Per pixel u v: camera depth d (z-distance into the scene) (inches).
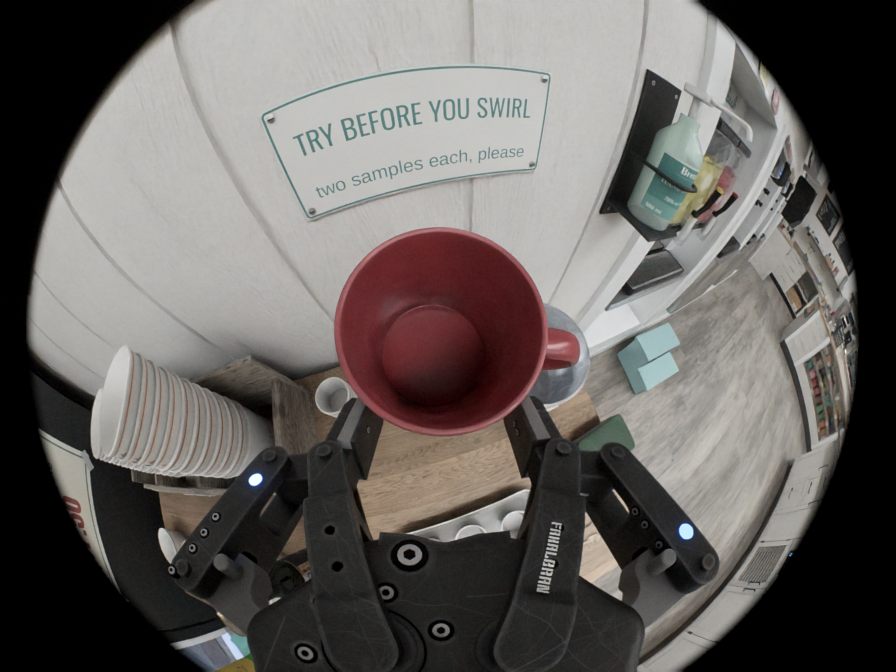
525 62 4.47
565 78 4.96
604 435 11.51
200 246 6.10
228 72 2.20
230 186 5.15
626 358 47.85
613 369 49.52
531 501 2.62
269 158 5.13
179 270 6.22
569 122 6.66
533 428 3.05
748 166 9.04
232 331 10.46
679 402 42.95
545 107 5.95
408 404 5.27
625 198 10.74
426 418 3.89
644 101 5.22
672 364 43.39
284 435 10.35
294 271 9.40
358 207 7.98
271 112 3.91
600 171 9.07
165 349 8.77
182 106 2.06
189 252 5.98
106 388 3.35
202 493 8.97
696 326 52.69
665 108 5.28
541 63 4.48
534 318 3.74
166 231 4.73
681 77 3.39
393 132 5.90
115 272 3.85
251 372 10.20
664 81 3.93
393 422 2.99
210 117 2.99
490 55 4.23
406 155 6.73
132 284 4.92
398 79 4.45
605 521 2.07
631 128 6.75
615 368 49.58
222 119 3.29
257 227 6.86
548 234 12.38
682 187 6.26
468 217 10.32
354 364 3.53
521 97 5.57
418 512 11.36
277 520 2.10
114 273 3.83
